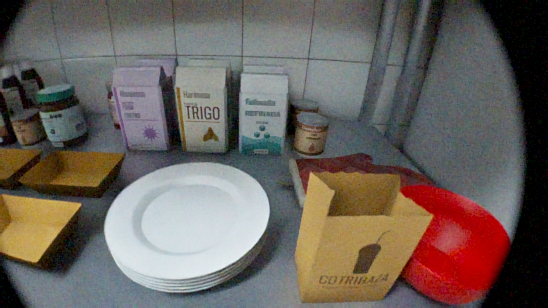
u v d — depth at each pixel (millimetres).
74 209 337
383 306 259
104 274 283
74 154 466
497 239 263
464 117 518
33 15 629
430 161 640
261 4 638
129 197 353
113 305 250
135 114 510
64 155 466
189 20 659
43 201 336
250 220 323
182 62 717
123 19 654
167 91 530
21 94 584
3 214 326
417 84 737
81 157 467
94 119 723
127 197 352
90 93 764
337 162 495
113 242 277
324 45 688
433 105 629
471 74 490
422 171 673
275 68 578
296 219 383
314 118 551
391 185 260
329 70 724
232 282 287
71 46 687
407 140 752
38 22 643
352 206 279
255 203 352
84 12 639
